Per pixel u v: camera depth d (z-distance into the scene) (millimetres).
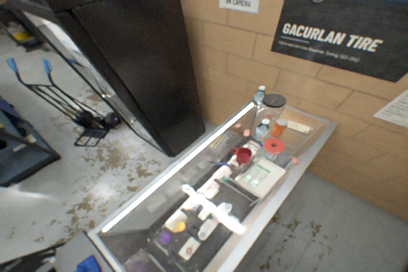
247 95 1484
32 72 3464
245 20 992
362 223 1511
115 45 816
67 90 3009
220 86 1616
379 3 639
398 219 1514
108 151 2149
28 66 3629
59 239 1571
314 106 1160
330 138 1294
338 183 1677
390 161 1134
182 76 1273
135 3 770
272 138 1035
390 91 833
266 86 1278
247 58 1187
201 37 1291
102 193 1817
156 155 2071
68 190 1860
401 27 652
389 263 1335
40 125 2506
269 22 922
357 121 1056
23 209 1760
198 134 2091
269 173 920
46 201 1798
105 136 2301
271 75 1176
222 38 1184
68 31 665
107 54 814
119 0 721
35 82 3228
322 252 1401
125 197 1776
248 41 1083
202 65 1538
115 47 821
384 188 1356
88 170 1998
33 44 4103
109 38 780
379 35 704
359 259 1360
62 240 1564
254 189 872
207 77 1630
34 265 687
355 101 970
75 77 3256
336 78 937
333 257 1377
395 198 1368
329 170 1603
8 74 3470
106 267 711
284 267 1357
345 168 1450
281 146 997
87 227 1620
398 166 1127
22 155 1986
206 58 1436
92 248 756
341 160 1405
